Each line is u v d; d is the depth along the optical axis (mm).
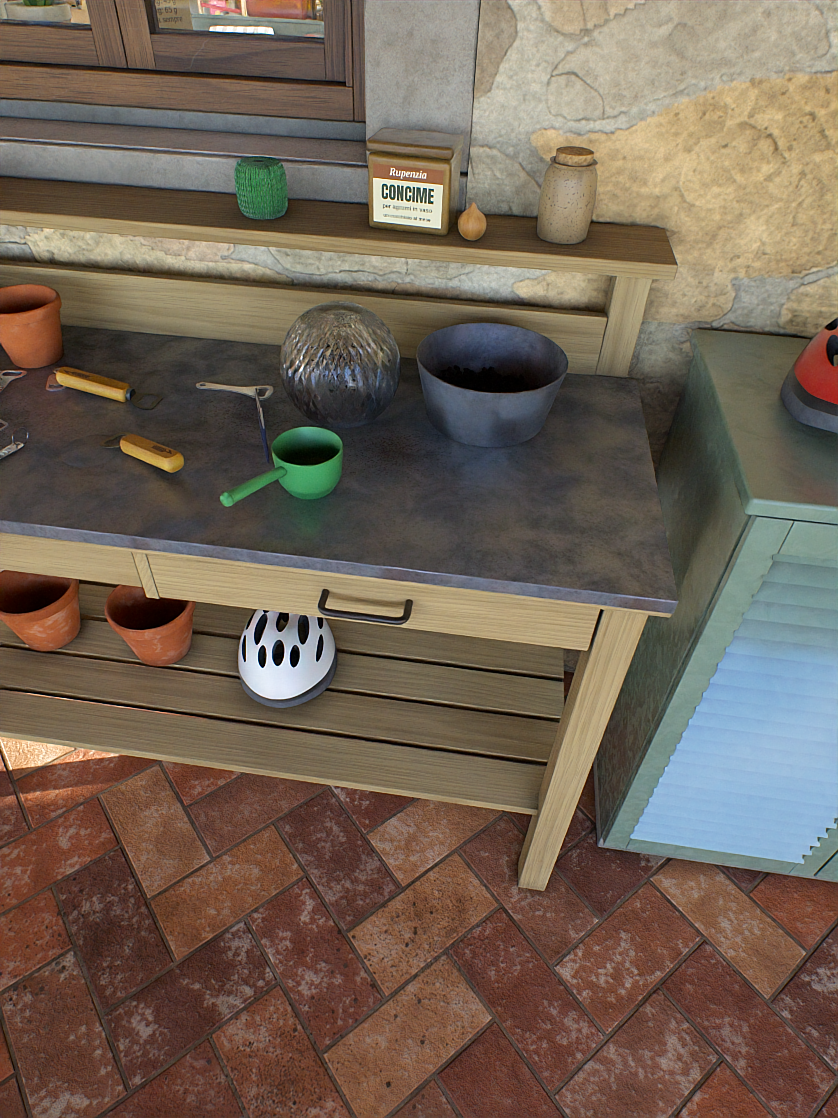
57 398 1089
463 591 846
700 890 1441
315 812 1539
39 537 887
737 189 1052
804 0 903
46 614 1390
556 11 941
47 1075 1184
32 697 1401
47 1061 1198
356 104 1183
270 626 1381
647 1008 1283
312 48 1161
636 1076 1208
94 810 1527
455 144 961
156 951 1328
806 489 855
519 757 1338
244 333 1236
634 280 1089
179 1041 1225
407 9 964
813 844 1334
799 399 964
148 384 1128
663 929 1384
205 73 1216
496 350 1121
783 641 989
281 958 1326
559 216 989
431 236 1025
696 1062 1225
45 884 1410
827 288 1124
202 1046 1220
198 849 1472
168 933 1351
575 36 959
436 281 1209
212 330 1240
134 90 1215
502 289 1205
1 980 1285
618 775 1387
